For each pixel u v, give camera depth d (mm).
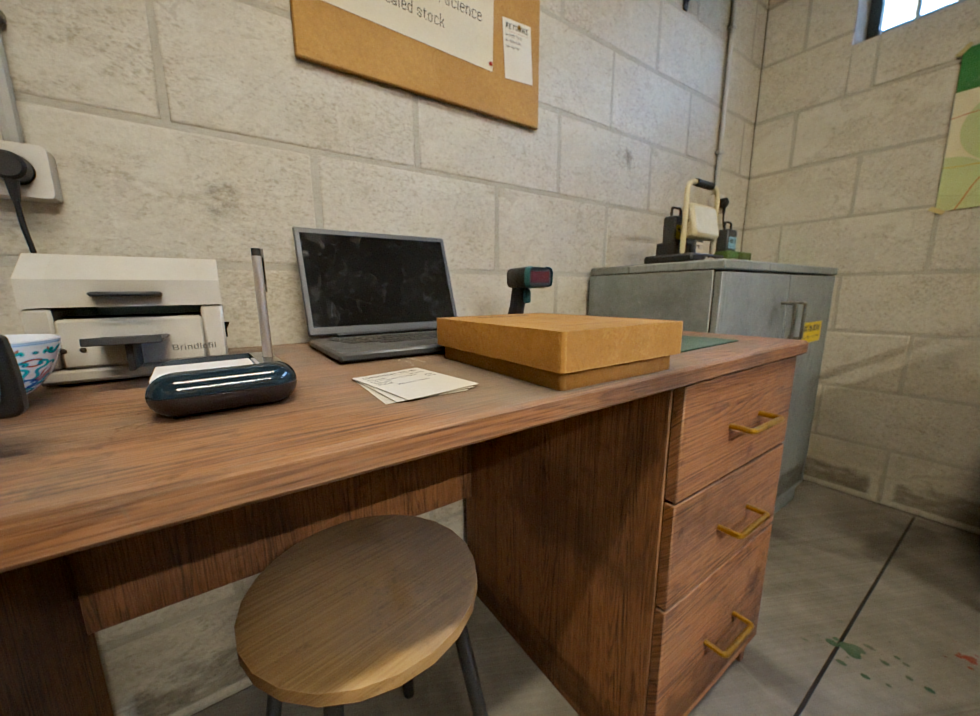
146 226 630
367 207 823
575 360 367
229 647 800
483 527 1002
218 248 689
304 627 454
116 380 445
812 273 1235
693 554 605
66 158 570
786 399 738
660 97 1317
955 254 1290
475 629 970
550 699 801
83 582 610
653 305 1056
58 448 247
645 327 421
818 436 1652
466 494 1024
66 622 564
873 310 1468
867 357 1496
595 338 378
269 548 762
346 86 765
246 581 799
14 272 382
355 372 475
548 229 1121
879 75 1386
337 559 570
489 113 938
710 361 523
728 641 758
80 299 404
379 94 803
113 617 638
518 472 846
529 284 802
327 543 606
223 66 655
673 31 1303
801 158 1592
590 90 1131
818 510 1475
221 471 214
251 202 706
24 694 447
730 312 956
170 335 450
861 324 1500
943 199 1296
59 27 547
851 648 907
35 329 389
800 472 1487
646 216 1371
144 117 611
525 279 807
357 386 403
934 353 1354
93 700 614
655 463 562
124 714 714
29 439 263
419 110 856
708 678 726
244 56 669
